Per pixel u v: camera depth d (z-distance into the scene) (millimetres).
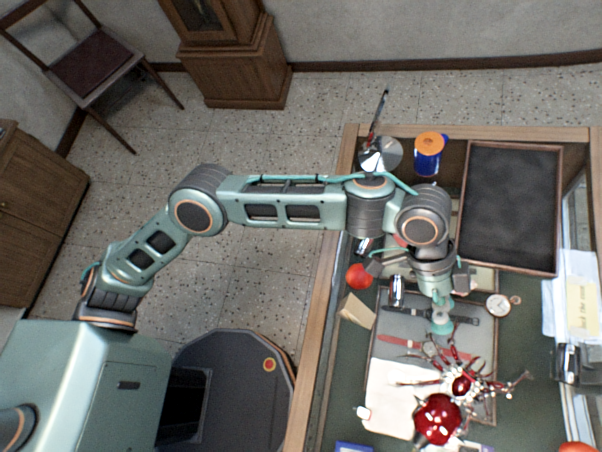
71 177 2218
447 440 667
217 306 1919
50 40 2408
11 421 637
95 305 791
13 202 1936
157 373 880
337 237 934
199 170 619
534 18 1833
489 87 2073
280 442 1392
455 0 1812
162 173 2328
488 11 1833
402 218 519
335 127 2189
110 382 739
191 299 1964
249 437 1420
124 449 780
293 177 599
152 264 710
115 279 750
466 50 2042
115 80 2077
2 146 1856
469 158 935
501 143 916
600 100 1913
